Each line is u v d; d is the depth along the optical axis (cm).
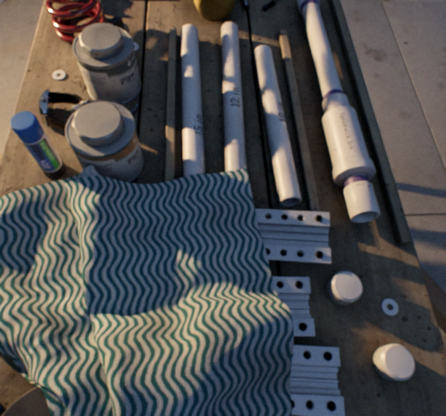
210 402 29.5
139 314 35.1
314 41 53.6
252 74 54.2
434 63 168.3
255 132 49.3
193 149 44.4
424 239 127.3
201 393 28.9
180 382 29.1
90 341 33.4
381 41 173.4
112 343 31.1
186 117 46.9
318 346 35.8
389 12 183.7
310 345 37.3
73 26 52.7
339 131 45.0
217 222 39.8
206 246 38.7
